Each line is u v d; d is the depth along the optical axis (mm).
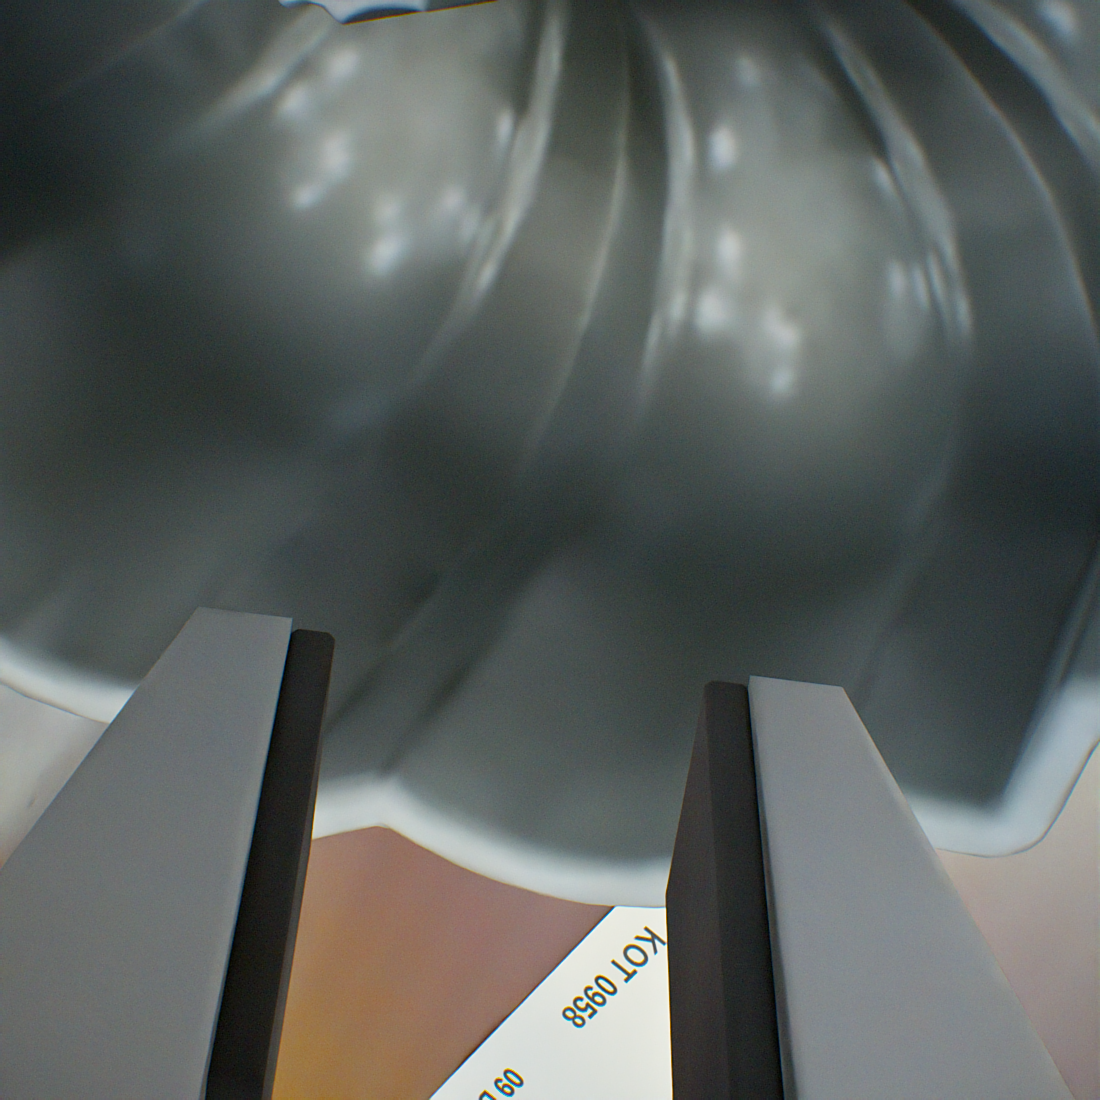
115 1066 99
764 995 111
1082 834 435
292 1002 529
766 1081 106
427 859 497
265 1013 106
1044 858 440
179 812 114
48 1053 99
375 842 501
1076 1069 457
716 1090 110
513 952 499
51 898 107
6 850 438
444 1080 521
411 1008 516
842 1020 107
